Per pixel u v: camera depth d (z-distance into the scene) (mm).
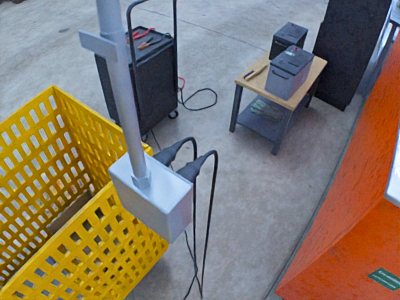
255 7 3870
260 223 1727
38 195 1205
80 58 2869
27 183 1112
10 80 2658
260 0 4094
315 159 2061
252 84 1795
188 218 412
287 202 1824
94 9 3786
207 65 2782
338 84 2269
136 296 1420
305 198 1845
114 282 1074
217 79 2636
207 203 1810
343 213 863
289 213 1773
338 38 1995
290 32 1865
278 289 1215
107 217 790
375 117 1206
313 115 2372
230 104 2414
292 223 1728
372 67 3014
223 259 1577
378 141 878
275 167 2004
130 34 1352
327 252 782
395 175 536
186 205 373
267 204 1813
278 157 2063
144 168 324
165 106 2032
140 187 343
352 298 861
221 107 2386
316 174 1973
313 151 2110
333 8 1850
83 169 1415
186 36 3169
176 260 1566
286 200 1834
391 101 940
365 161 953
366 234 625
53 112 1070
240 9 3779
